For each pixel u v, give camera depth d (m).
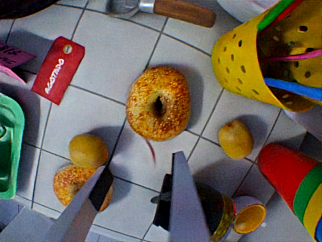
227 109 0.255
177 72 0.217
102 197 0.118
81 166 0.260
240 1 0.156
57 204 0.331
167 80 0.216
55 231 0.088
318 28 0.119
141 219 0.337
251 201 0.271
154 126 0.235
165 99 0.231
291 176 0.191
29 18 0.207
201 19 0.179
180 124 0.238
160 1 0.179
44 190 0.321
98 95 0.255
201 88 0.246
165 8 0.182
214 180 0.301
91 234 1.438
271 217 0.321
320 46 0.124
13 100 0.238
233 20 0.200
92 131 0.276
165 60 0.233
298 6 0.111
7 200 1.350
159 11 0.189
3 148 0.288
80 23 0.215
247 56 0.136
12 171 0.283
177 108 0.228
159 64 0.236
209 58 0.228
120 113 0.264
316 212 0.135
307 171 0.167
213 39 0.217
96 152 0.245
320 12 0.111
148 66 0.238
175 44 0.224
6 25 0.208
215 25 0.208
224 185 0.304
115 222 0.342
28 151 0.292
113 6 0.204
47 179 0.311
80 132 0.277
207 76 0.238
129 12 0.197
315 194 0.144
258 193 0.309
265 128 0.262
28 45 0.225
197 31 0.214
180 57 0.231
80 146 0.243
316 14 0.113
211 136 0.272
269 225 0.318
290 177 0.192
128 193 0.316
